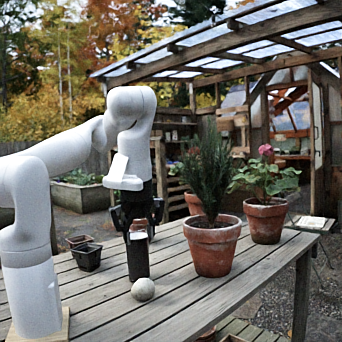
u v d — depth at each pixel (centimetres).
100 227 406.2
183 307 57.1
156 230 114.3
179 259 83.2
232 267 75.2
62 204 561.3
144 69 326.7
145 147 59.1
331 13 172.2
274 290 203.2
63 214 498.8
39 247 45.7
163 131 482.3
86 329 50.0
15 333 46.0
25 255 43.9
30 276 44.4
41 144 57.7
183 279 70.0
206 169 70.0
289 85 404.0
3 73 2191.2
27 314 44.3
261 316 172.7
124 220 66.0
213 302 58.2
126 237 65.9
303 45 336.1
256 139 456.9
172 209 422.7
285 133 733.9
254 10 207.9
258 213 87.6
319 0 170.3
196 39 284.8
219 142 64.0
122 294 64.3
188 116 524.2
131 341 46.5
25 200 43.1
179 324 51.1
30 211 44.0
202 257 68.7
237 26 228.0
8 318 52.9
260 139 451.5
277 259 78.0
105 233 377.1
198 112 517.4
